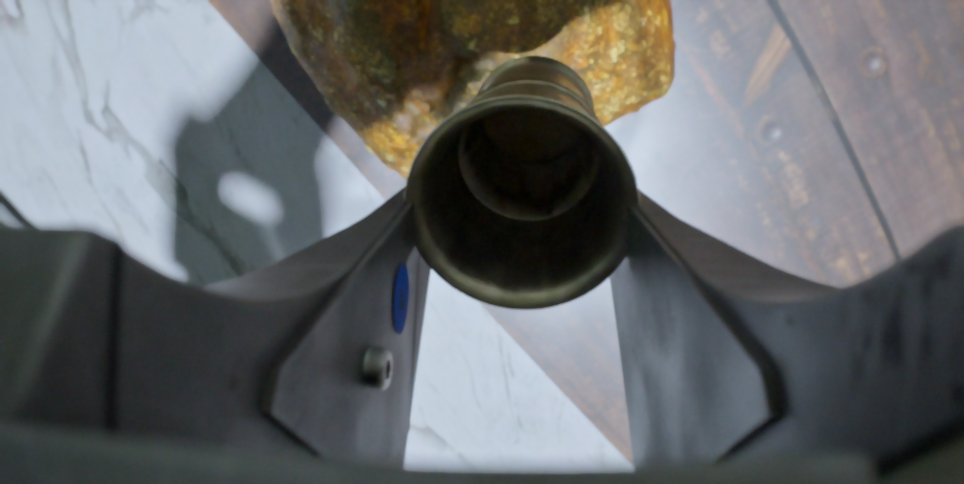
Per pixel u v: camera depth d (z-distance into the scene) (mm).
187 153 332
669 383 91
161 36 300
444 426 416
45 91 319
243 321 53
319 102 312
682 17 279
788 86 289
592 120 109
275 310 60
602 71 224
